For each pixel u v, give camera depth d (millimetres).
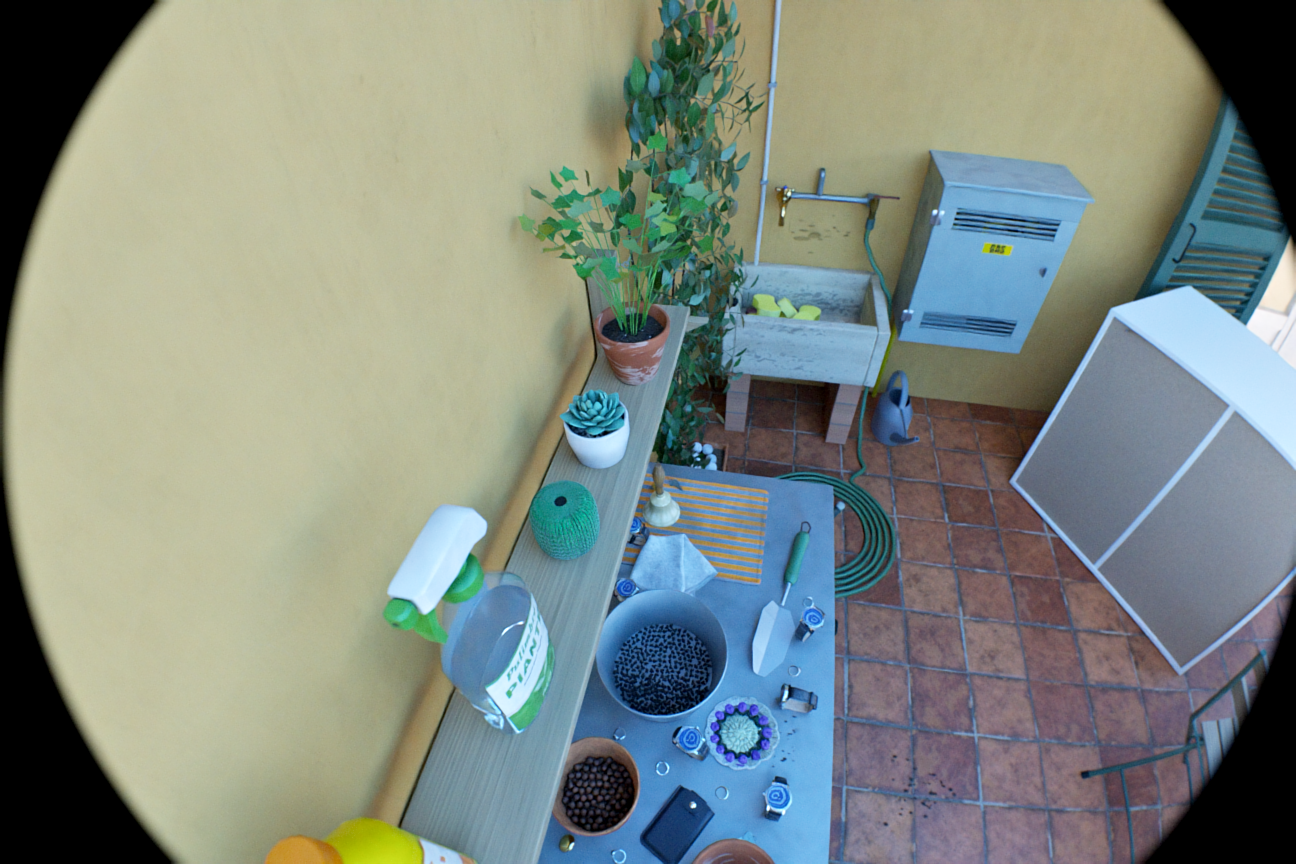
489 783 485
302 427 381
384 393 469
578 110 823
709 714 941
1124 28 1489
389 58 408
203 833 300
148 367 263
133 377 255
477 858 441
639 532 1143
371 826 315
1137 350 1644
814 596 1093
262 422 345
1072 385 1906
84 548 234
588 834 752
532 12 628
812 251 2301
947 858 1411
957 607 1951
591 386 859
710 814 832
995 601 1957
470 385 613
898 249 2218
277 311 346
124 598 257
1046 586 1983
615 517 688
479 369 629
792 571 1103
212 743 315
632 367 817
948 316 2217
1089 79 1634
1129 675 1722
